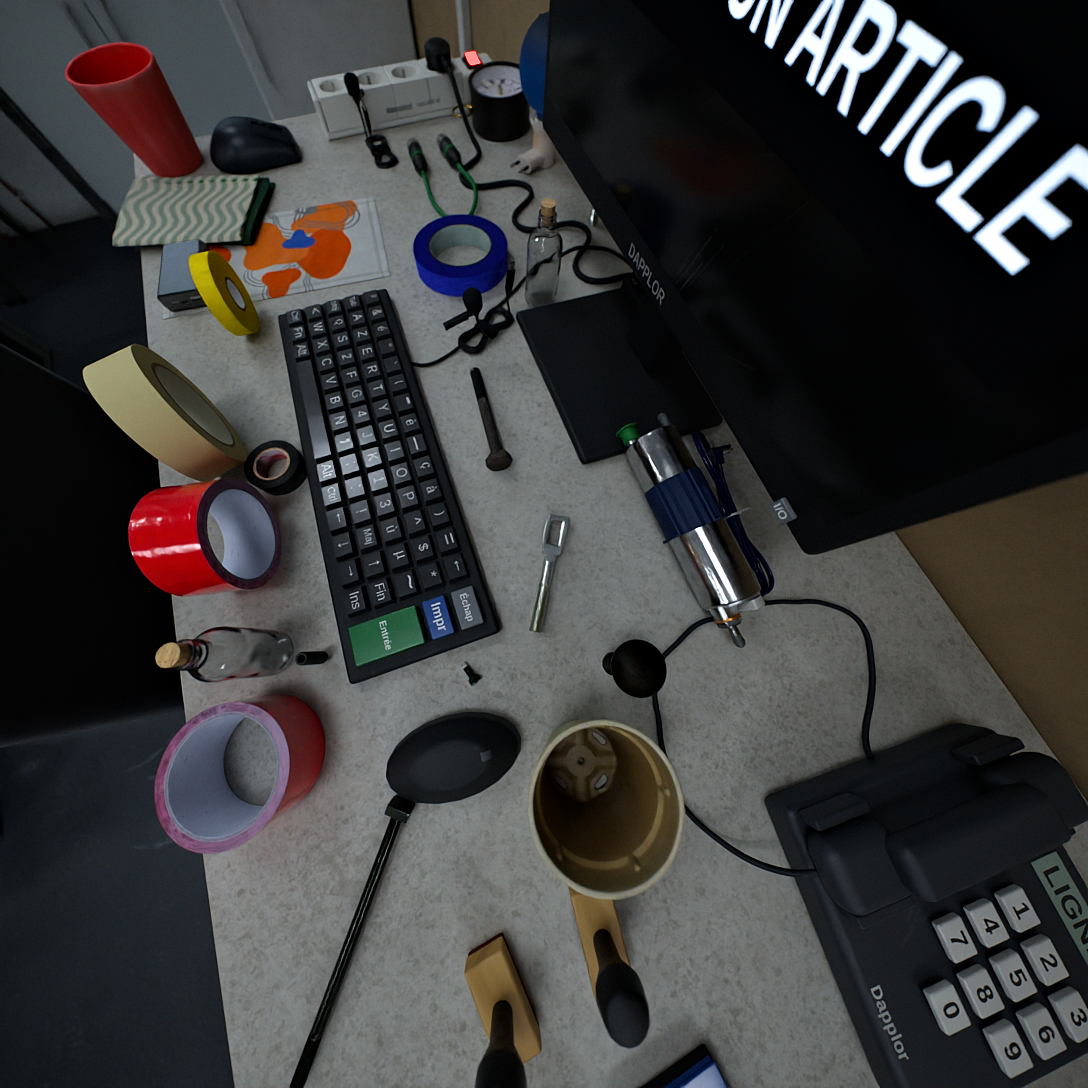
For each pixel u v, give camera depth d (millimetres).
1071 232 102
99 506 350
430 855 258
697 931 246
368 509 318
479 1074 180
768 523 342
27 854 843
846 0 131
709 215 217
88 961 784
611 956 208
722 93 186
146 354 277
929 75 118
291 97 1109
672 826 199
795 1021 232
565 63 301
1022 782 226
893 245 141
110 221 1278
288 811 265
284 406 375
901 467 163
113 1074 727
